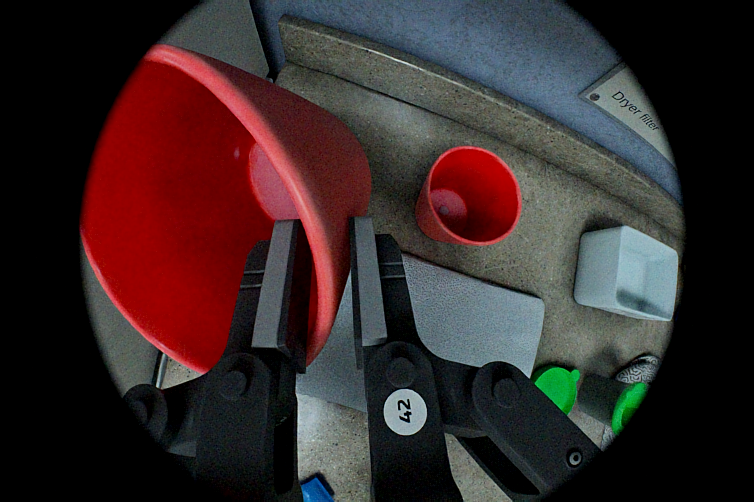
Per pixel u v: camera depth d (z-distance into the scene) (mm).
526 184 390
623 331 394
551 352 366
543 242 384
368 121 361
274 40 338
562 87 281
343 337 304
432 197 354
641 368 363
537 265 378
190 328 99
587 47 219
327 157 69
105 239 87
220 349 95
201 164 121
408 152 365
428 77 314
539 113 326
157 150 96
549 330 370
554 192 397
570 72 257
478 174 311
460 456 329
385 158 358
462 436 55
